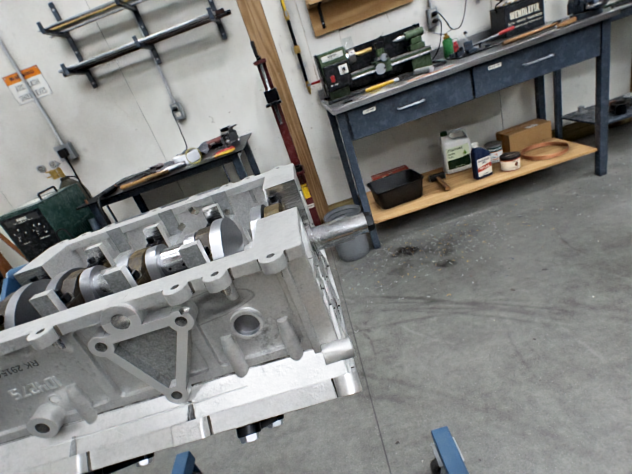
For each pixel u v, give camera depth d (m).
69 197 2.284
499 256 1.889
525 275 1.703
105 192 2.107
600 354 1.247
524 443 1.080
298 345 0.396
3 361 0.388
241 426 0.418
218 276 0.334
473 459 1.087
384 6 2.361
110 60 2.356
